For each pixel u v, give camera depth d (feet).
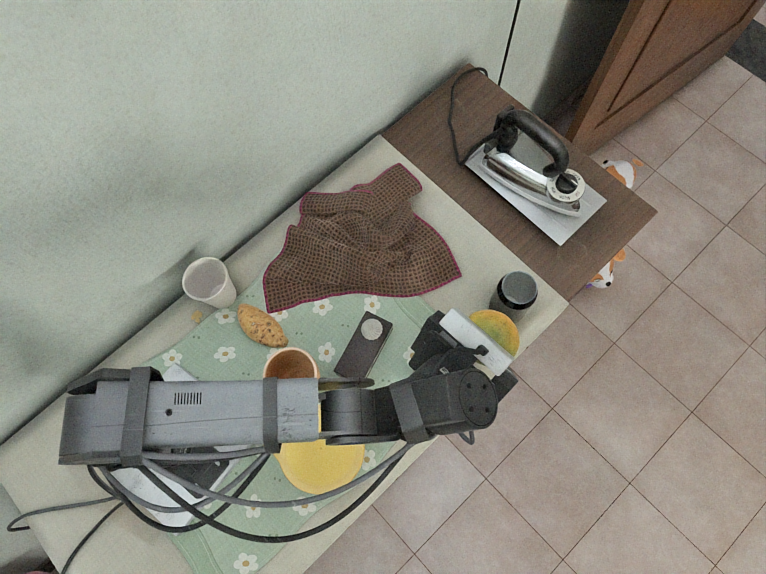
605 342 5.730
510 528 5.178
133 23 1.863
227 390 1.662
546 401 5.553
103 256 2.595
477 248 3.311
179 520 2.804
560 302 3.194
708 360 5.628
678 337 5.718
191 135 2.441
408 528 5.211
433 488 5.320
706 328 5.739
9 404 2.894
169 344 3.184
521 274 2.924
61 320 2.709
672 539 5.096
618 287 5.922
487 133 3.617
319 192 3.460
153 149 2.338
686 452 5.343
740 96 6.664
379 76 3.201
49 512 2.904
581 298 5.897
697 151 6.436
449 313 2.007
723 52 6.652
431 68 3.580
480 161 3.491
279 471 2.923
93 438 1.555
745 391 5.512
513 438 5.446
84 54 1.816
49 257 2.352
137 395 1.554
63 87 1.846
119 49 1.894
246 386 1.678
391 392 1.781
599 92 4.809
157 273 3.011
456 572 5.073
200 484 2.827
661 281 5.926
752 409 5.453
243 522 2.846
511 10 3.809
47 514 2.901
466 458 5.400
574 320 5.820
